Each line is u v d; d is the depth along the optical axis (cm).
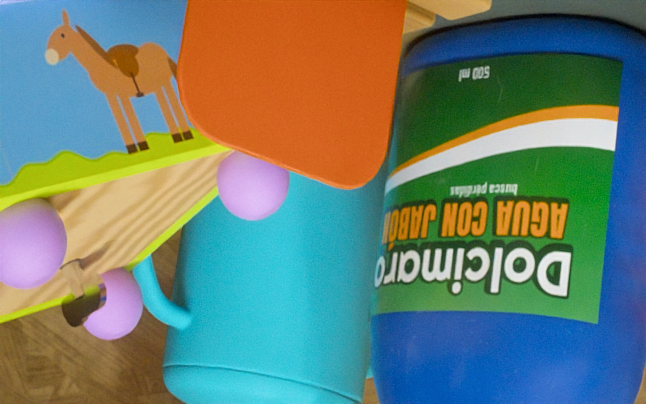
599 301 41.3
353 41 35.9
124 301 44.7
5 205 35.0
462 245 43.1
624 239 42.0
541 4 43.3
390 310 44.5
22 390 59.5
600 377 41.3
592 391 41.2
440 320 43.1
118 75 37.9
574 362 41.1
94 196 37.8
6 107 35.5
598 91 42.5
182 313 50.6
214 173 41.3
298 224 50.4
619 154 42.3
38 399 59.8
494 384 41.7
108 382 61.6
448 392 42.6
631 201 42.3
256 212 40.2
